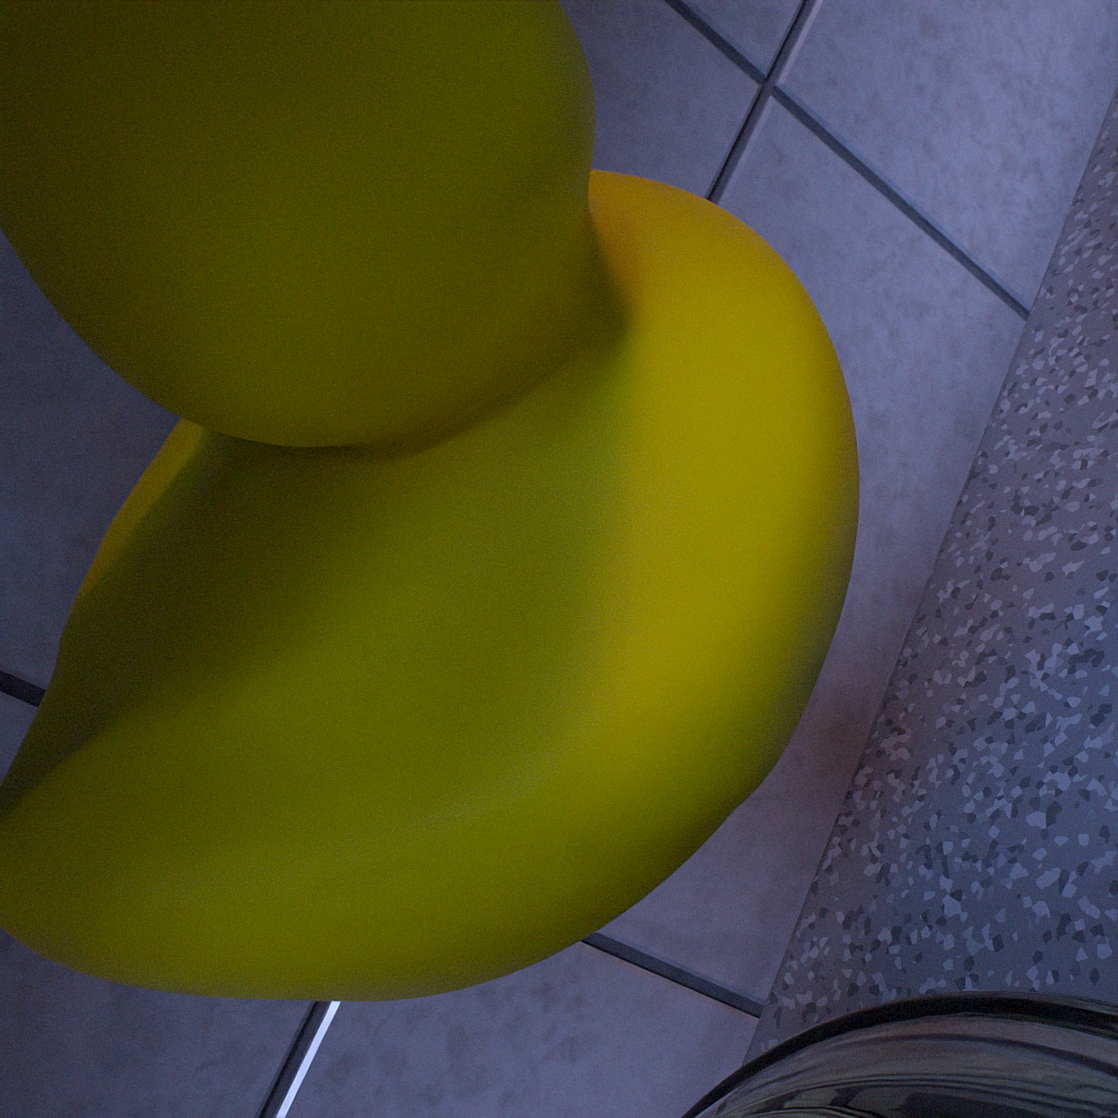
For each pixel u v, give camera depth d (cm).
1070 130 30.6
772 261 9.0
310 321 6.0
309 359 6.2
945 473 28.0
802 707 8.2
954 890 20.9
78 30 5.1
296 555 8.1
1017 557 23.9
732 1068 24.4
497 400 7.7
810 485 7.8
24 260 6.5
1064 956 18.4
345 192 5.5
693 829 7.4
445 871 6.6
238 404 6.5
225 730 6.9
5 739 18.1
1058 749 20.5
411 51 5.4
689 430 7.7
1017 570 23.7
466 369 7.1
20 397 18.4
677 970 24.1
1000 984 19.1
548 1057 22.3
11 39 5.2
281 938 6.5
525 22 6.1
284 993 6.9
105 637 8.4
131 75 5.1
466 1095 21.5
